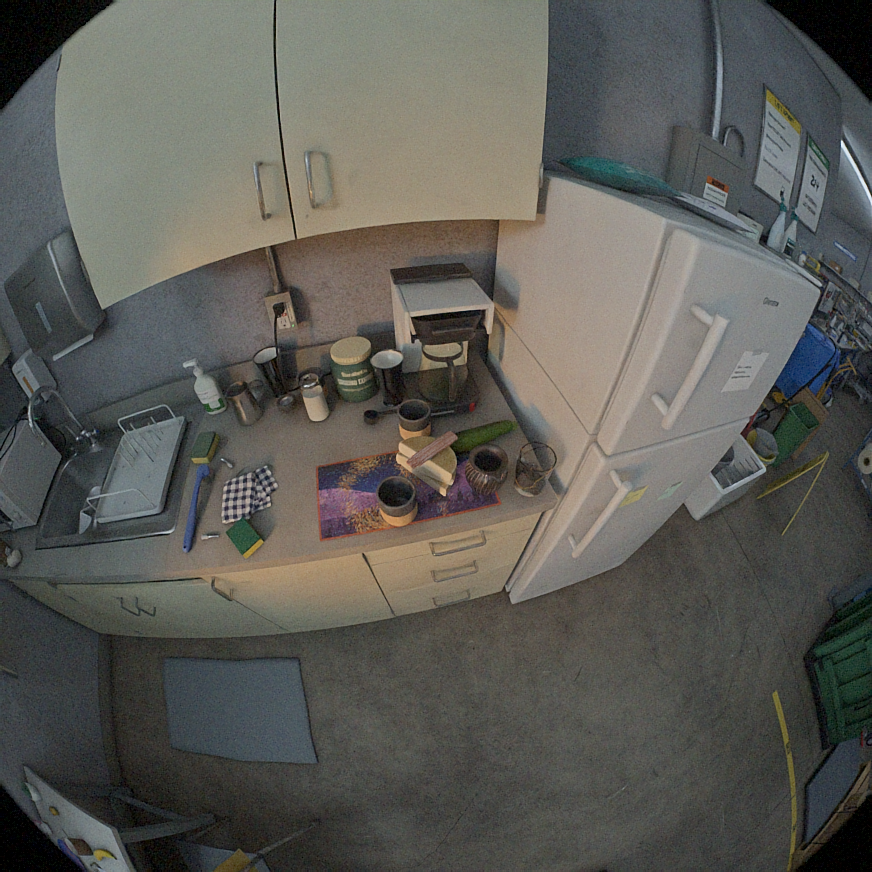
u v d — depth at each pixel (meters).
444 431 0.901
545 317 0.729
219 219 0.428
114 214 0.319
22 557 0.525
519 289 0.817
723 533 1.610
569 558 1.080
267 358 0.941
